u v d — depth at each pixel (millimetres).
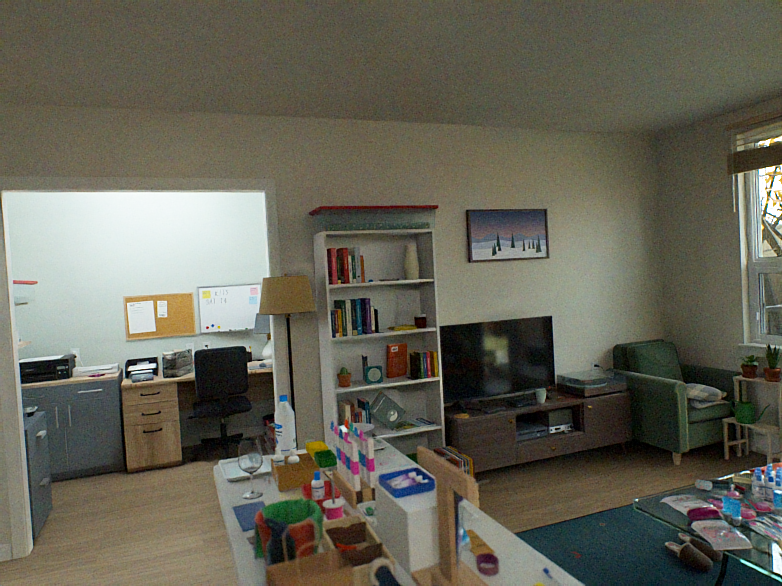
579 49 2894
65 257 4945
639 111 4167
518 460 3991
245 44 2607
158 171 3506
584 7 2422
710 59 3149
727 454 4183
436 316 3880
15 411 3230
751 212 4296
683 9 2495
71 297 4964
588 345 4730
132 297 5127
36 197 4861
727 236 4412
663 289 5017
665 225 4954
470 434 3849
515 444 3981
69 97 3187
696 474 3929
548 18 2510
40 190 3296
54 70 2788
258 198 5545
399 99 3560
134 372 4724
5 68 2730
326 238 3862
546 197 4563
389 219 4069
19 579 3000
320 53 2760
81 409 4540
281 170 3784
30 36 2405
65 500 4100
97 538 3443
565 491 3761
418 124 4146
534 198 4521
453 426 3873
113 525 3620
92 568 3075
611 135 4799
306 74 3034
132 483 4379
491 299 4384
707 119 4509
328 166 3901
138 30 2405
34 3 2133
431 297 3934
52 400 4466
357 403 3954
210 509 3790
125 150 3438
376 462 2318
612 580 2669
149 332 5186
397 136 4086
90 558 3191
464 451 3833
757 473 2531
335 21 2423
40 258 4876
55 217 4914
